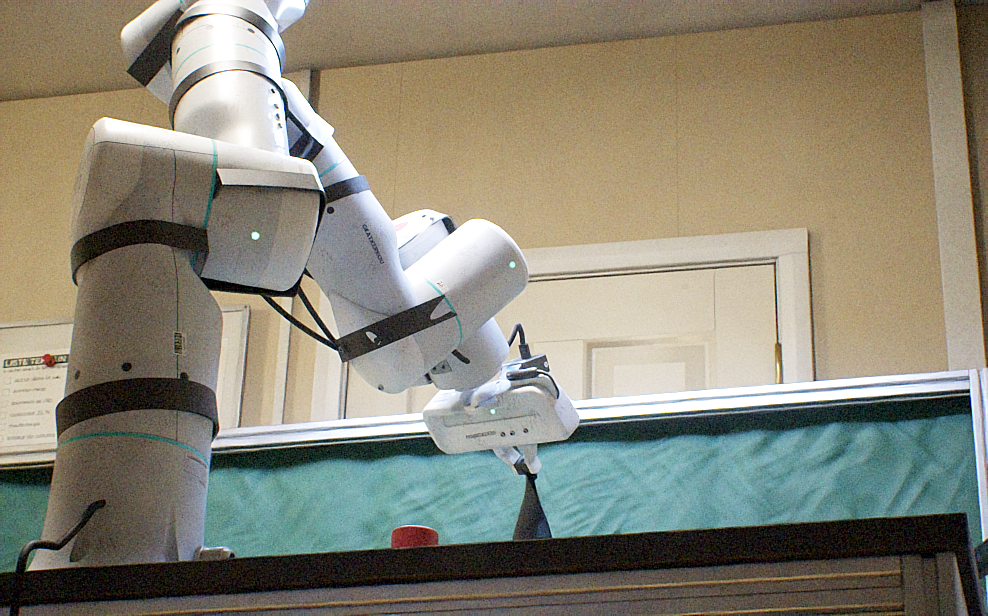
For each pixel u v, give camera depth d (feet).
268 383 11.883
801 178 11.680
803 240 11.450
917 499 8.893
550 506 9.355
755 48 12.140
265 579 4.784
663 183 11.873
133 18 12.338
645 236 11.744
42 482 10.194
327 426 9.722
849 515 8.941
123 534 5.067
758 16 12.102
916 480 8.933
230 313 12.079
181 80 6.186
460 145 12.313
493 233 7.218
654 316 11.511
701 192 11.789
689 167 11.881
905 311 11.166
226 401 11.819
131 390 5.250
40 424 12.037
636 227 11.784
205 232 5.581
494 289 7.160
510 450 7.851
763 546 4.482
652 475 9.300
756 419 9.260
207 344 5.437
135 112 12.990
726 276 11.518
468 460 9.569
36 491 10.178
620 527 9.229
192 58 6.217
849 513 8.945
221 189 5.571
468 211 12.093
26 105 13.219
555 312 11.667
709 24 12.195
